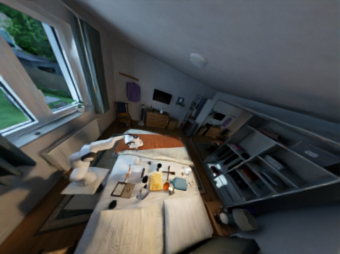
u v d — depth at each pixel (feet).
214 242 2.694
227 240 2.574
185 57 3.912
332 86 1.706
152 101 9.688
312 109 3.224
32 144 2.725
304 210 3.434
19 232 2.571
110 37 5.800
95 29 3.745
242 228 3.097
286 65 1.724
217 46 2.125
